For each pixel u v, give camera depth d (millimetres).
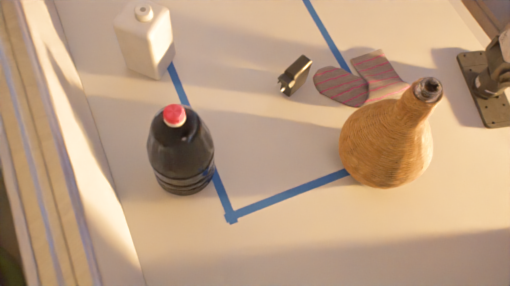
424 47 1086
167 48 965
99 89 984
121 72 1006
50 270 272
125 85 993
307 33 1083
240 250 859
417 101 706
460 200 930
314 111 996
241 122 973
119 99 977
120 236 705
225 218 883
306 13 1108
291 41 1071
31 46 358
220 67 1028
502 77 929
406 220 905
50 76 596
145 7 865
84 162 611
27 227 283
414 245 885
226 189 908
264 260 854
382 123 794
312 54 1059
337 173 937
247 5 1107
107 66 1010
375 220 901
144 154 928
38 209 287
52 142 306
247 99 998
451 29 1113
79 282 271
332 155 954
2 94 319
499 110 1013
